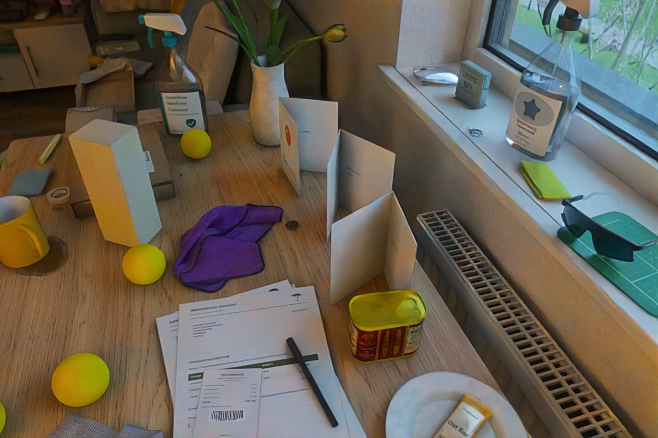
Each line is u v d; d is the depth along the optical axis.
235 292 0.784
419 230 0.963
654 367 0.605
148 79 2.203
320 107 0.959
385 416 0.623
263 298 0.766
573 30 0.735
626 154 0.790
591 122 0.855
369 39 1.292
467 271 0.846
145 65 2.236
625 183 0.802
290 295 0.772
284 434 0.597
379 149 0.820
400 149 1.229
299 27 1.681
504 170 0.830
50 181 1.020
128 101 1.966
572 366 0.700
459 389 0.636
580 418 0.639
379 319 0.642
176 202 0.967
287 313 0.743
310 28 1.822
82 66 2.825
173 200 0.972
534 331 0.749
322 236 0.891
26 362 0.681
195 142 1.047
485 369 0.678
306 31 1.650
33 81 2.797
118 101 1.966
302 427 0.604
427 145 1.083
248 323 0.728
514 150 0.881
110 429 0.605
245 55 1.617
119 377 0.664
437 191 1.077
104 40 2.552
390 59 1.188
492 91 1.073
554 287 0.759
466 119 0.971
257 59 1.054
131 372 0.670
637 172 0.776
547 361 0.706
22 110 2.877
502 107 1.013
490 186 0.814
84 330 0.724
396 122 1.222
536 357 0.711
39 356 0.689
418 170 1.151
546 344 0.729
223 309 0.749
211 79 1.608
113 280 0.803
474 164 0.850
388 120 1.269
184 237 0.857
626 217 0.729
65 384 0.591
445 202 1.051
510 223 0.839
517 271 0.845
